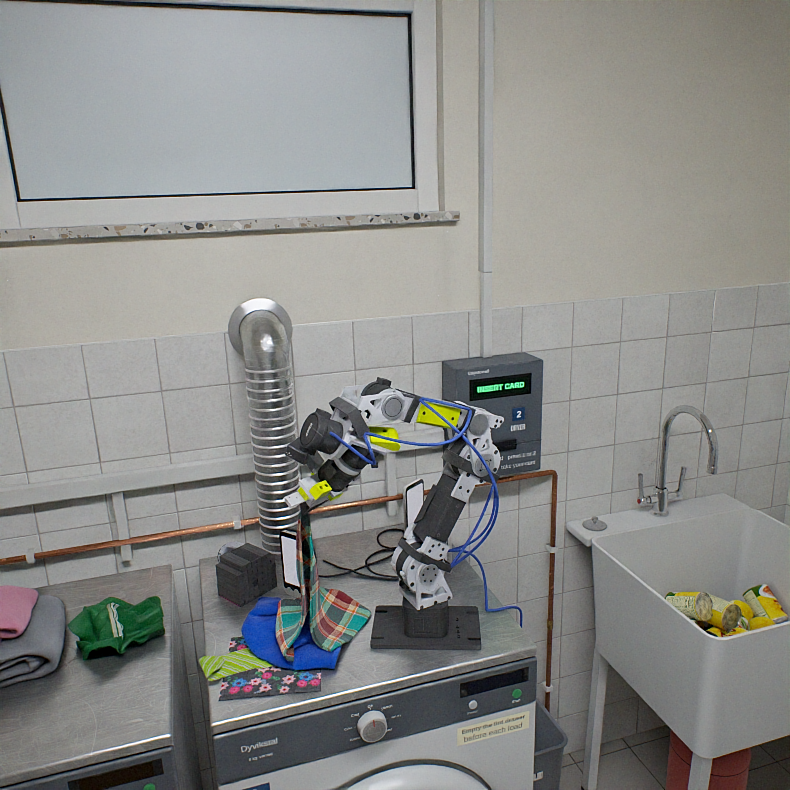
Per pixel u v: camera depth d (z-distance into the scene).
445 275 1.723
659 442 2.052
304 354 1.660
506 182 1.708
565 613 2.114
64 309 1.484
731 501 2.098
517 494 1.948
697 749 1.590
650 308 1.921
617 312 1.892
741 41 1.801
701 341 2.003
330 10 1.542
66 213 1.474
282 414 1.535
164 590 1.522
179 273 1.535
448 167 1.655
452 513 1.271
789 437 2.203
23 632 1.275
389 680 1.217
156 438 1.606
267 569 1.487
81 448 1.562
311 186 1.635
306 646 1.285
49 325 1.483
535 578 2.045
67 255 1.459
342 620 1.377
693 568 2.036
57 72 1.426
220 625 1.390
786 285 2.042
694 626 1.516
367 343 1.700
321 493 1.162
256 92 1.547
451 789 1.264
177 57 1.484
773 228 1.984
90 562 1.635
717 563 2.060
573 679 2.194
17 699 1.203
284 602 1.357
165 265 1.522
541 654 2.128
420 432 1.780
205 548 1.712
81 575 1.637
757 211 1.952
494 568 1.991
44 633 1.308
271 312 1.594
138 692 1.209
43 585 1.616
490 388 1.712
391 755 1.258
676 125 1.807
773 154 1.919
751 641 1.493
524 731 1.340
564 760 2.247
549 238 1.782
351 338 1.685
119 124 1.483
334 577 1.549
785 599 1.953
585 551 2.075
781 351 2.102
